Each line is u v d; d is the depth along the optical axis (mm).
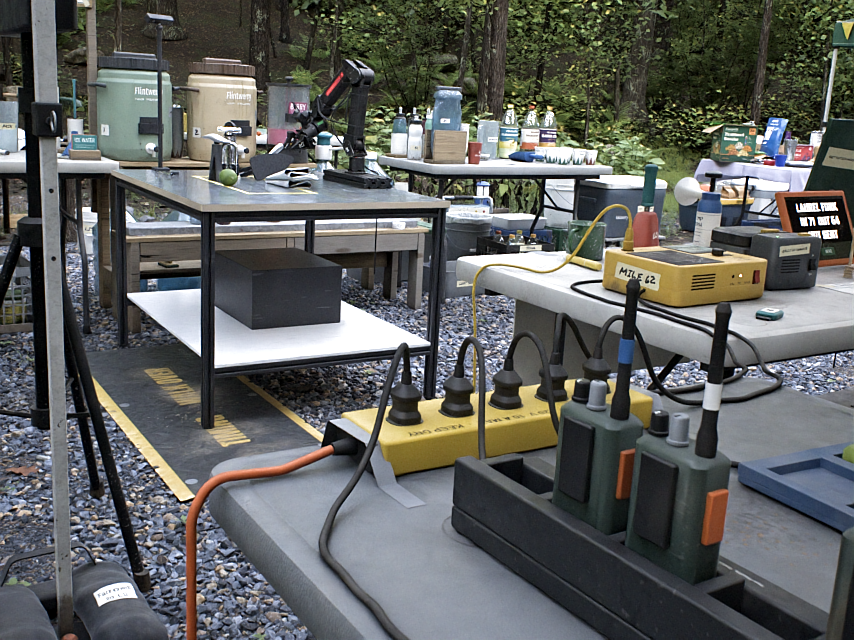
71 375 2271
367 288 5282
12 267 2016
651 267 1671
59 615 1822
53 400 1723
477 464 730
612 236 5553
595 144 8050
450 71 22439
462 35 25370
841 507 787
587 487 641
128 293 3887
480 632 613
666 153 17937
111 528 2319
